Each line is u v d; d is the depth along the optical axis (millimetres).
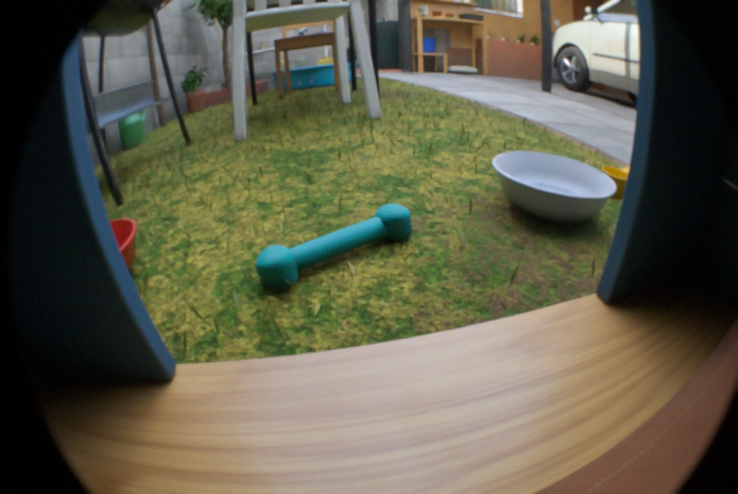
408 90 2005
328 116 1240
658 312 213
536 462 137
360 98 1661
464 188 558
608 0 3882
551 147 811
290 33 3908
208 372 195
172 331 294
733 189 181
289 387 189
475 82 2811
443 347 212
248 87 2632
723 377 92
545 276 347
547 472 130
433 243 414
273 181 634
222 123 1465
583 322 218
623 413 148
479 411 169
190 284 361
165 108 2115
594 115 1510
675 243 216
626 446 96
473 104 1447
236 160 803
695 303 212
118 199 621
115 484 110
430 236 428
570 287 328
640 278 224
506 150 764
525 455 141
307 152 795
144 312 168
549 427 153
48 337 146
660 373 164
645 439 90
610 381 170
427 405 176
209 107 2600
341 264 384
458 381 189
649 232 198
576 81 3113
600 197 373
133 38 1403
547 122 1150
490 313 306
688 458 65
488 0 6316
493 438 154
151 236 476
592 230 429
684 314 204
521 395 175
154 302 332
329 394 185
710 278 229
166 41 1931
